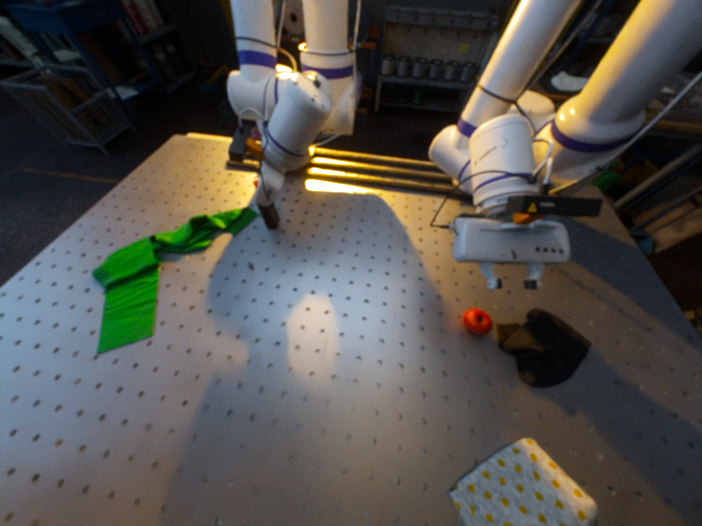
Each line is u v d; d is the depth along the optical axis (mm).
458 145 543
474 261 385
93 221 747
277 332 567
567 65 2528
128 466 423
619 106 447
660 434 475
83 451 438
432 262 698
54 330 553
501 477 409
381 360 538
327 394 497
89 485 407
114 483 410
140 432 451
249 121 2897
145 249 663
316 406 484
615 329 598
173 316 581
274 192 539
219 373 513
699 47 360
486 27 2331
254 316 588
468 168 534
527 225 382
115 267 633
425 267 688
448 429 472
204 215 707
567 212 314
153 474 418
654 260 1859
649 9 355
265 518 392
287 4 2425
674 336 593
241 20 472
